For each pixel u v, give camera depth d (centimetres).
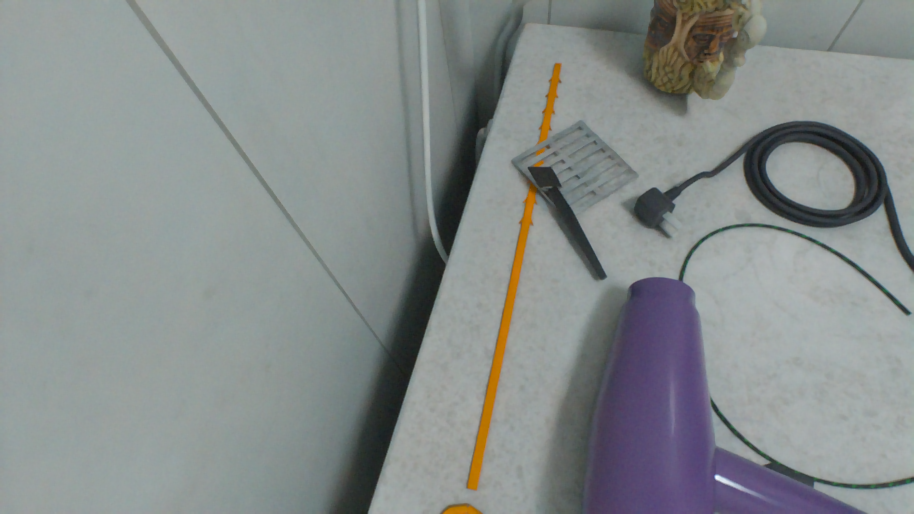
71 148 16.5
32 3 14.6
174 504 24.9
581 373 36.5
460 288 40.6
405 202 50.0
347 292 40.4
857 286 37.7
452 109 60.0
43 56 15.2
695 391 29.1
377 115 39.5
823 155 43.5
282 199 29.0
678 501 25.5
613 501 26.3
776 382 35.0
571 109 48.6
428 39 47.4
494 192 44.7
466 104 66.1
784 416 33.9
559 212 41.7
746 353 36.1
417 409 36.3
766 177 41.8
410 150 48.5
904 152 43.0
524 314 39.0
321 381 38.9
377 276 46.4
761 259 39.5
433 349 38.3
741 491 27.7
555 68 51.0
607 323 38.1
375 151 40.5
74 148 16.6
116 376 20.0
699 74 44.1
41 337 16.8
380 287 47.7
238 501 30.6
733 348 36.4
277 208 28.7
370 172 40.3
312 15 28.3
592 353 37.1
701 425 28.0
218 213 24.0
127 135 18.4
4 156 14.7
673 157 44.8
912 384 34.2
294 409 35.4
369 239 42.8
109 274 18.8
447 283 40.9
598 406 31.0
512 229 42.8
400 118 44.3
